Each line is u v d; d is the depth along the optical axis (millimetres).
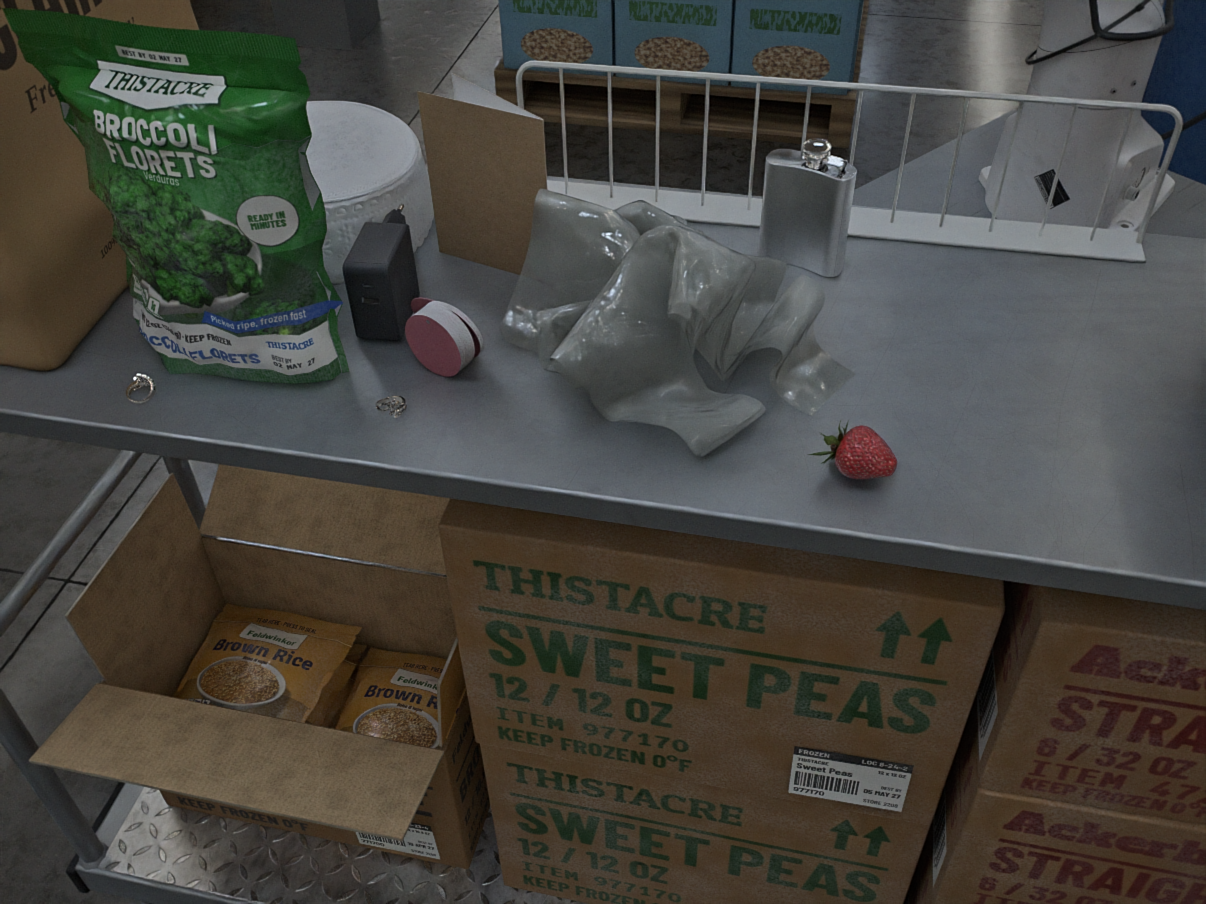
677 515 714
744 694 936
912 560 696
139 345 844
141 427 775
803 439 755
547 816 1164
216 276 742
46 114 783
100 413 787
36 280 777
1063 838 923
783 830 1077
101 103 697
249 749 1132
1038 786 886
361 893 1293
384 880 1304
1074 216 1178
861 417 771
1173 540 683
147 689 1298
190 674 1350
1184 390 786
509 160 835
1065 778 872
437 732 1314
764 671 909
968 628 826
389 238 824
